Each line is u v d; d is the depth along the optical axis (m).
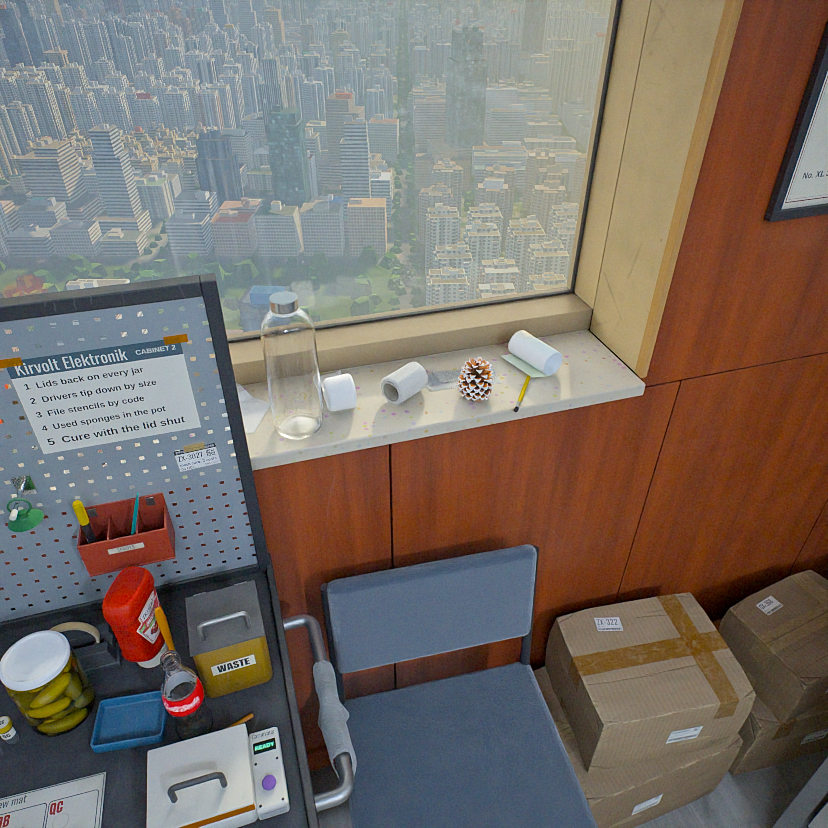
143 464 0.962
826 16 0.940
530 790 1.224
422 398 1.193
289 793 0.860
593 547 1.531
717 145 1.008
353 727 1.319
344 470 1.161
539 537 1.446
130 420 0.911
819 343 1.354
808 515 1.751
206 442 0.973
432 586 1.231
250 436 1.102
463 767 1.257
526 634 1.363
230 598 0.967
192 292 0.829
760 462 1.539
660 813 1.610
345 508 1.216
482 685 1.393
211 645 0.903
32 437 0.884
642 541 1.581
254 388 1.217
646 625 1.521
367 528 1.264
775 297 1.237
